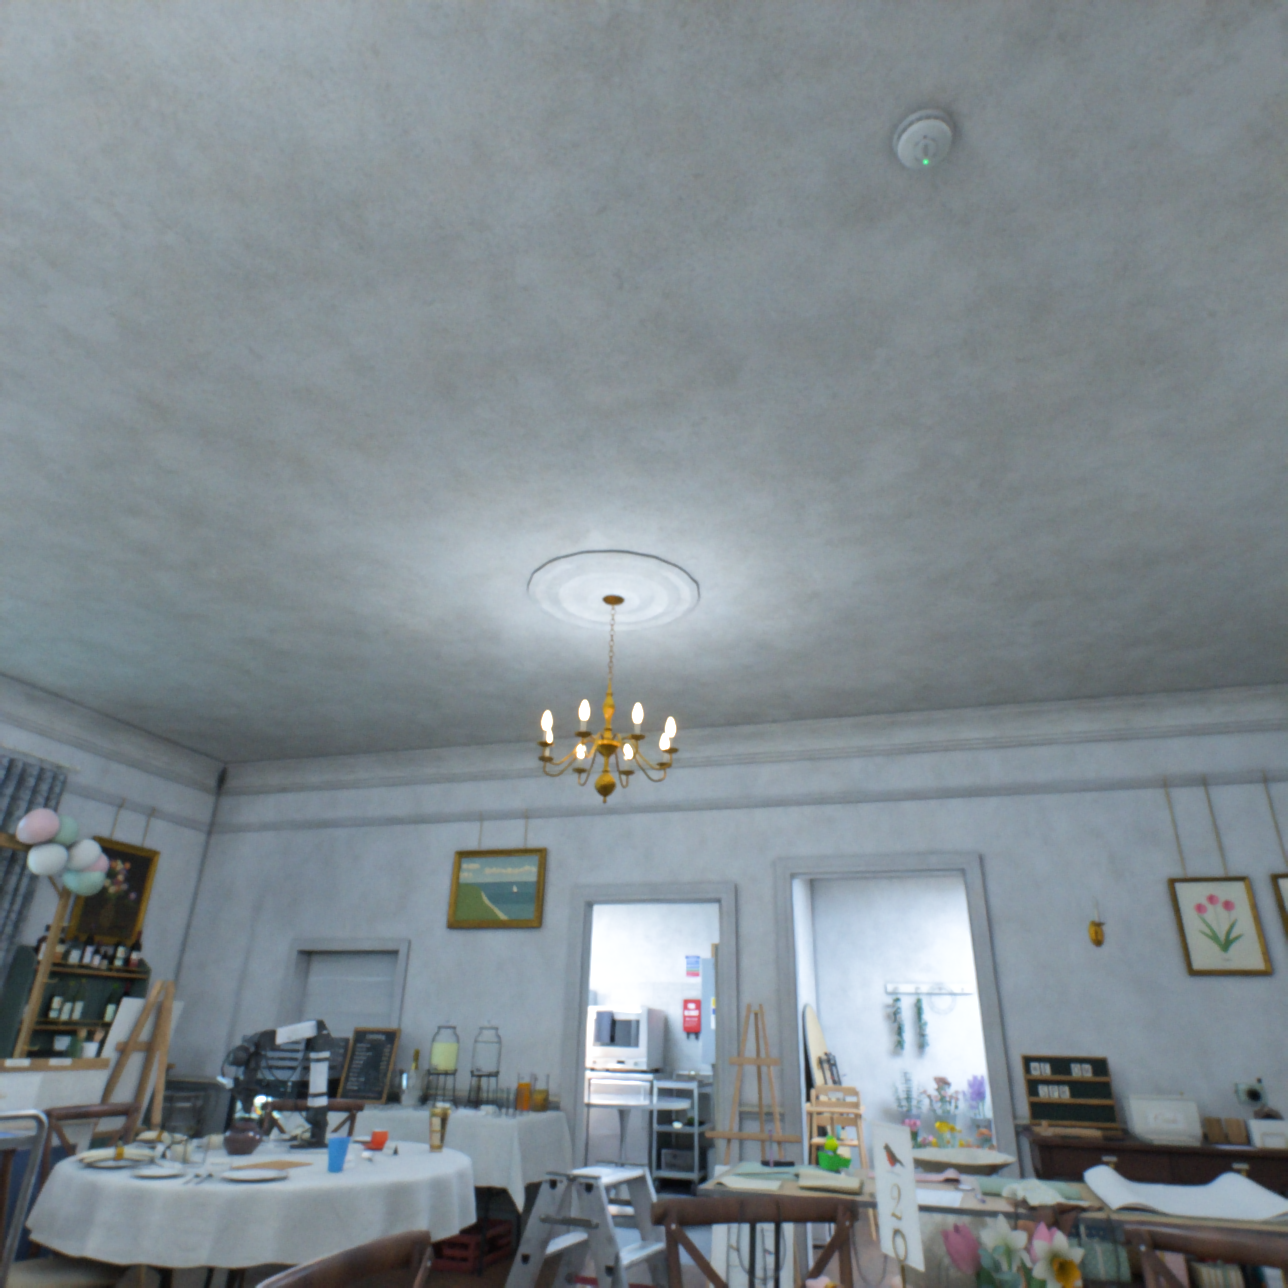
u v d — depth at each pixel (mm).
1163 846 5142
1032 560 3911
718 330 2693
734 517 3653
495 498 3570
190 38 1933
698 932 8793
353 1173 2913
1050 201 2251
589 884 6104
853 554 3904
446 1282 4568
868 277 2491
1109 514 3559
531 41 1921
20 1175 3355
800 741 6006
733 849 5900
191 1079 6385
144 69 1998
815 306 2595
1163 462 3236
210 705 5966
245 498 3617
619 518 3683
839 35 1893
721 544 3855
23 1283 2558
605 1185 2957
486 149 2160
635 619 4505
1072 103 2015
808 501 3531
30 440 3291
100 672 5457
